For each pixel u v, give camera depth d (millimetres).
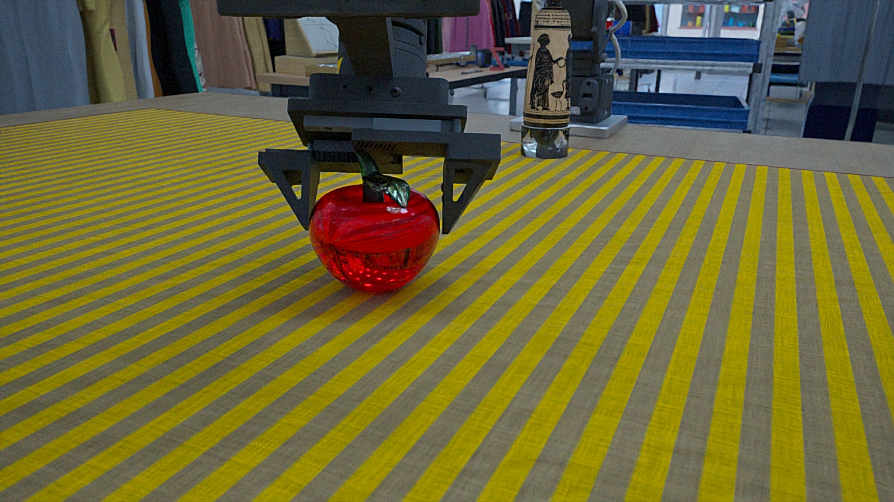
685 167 798
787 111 7919
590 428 283
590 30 967
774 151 913
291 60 2133
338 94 403
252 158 803
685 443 274
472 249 500
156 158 792
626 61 1979
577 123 1017
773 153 899
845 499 244
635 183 714
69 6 1507
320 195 643
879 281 453
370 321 379
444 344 354
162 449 264
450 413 292
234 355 338
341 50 426
